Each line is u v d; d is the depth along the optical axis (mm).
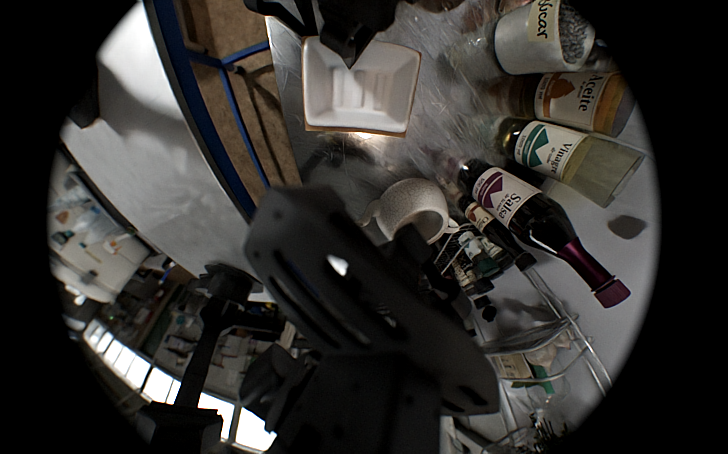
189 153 132
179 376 1143
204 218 208
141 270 2408
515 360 118
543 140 114
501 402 198
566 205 136
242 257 295
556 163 105
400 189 191
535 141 125
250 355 1636
